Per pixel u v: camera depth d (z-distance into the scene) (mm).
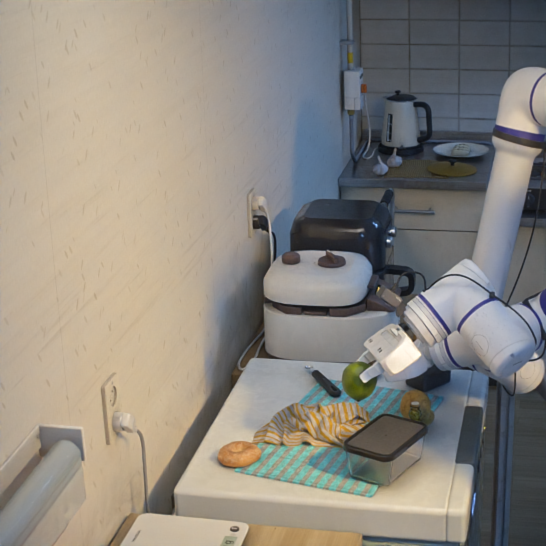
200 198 2898
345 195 4739
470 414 2751
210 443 2669
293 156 3895
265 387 2922
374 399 2832
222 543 2307
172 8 2625
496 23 4939
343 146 4792
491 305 2415
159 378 2649
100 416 2305
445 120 5117
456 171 4663
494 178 2746
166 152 2631
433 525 2388
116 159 2334
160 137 2587
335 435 2652
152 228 2562
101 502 2326
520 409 4725
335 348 3139
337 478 2500
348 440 2483
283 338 3167
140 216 2484
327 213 3448
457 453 2587
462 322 2426
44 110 1993
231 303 3219
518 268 4684
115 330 2368
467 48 4998
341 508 2420
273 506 2452
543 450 4412
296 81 3893
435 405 2791
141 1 2429
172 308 2720
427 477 2497
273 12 3545
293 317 3137
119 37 2318
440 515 2378
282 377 2971
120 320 2394
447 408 2783
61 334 2105
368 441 2481
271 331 3184
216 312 3078
